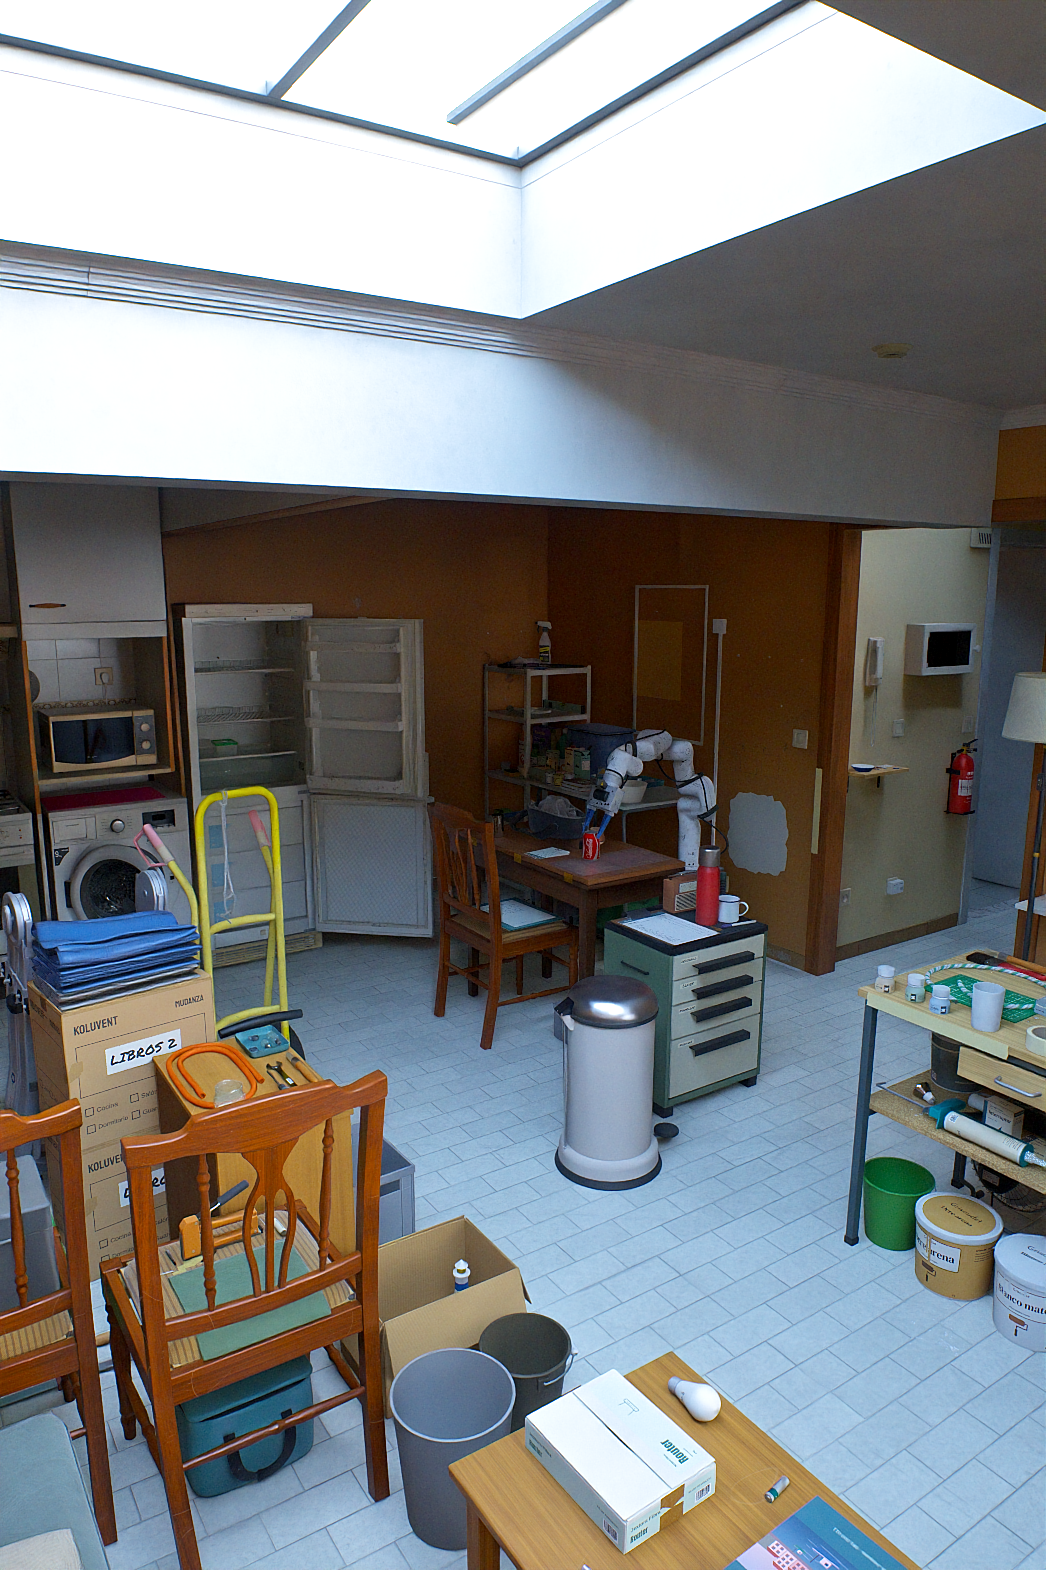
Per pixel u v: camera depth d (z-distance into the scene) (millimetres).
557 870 3849
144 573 4414
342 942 5270
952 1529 1917
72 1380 2067
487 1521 1495
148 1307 1693
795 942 4899
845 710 4585
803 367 3028
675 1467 1514
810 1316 2525
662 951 3401
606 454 2812
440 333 2466
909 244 1924
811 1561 1400
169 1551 1878
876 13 1133
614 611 5770
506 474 2651
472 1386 2040
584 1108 3093
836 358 2903
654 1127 3294
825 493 3305
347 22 1781
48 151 1888
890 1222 2752
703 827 5352
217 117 2042
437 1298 2539
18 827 4338
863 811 4913
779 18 1750
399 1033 4186
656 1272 2700
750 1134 3396
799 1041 4101
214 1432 1963
